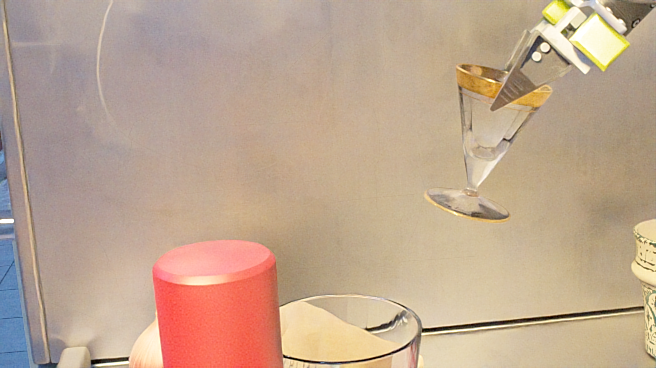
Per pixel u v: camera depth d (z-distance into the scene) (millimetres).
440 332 794
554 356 735
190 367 368
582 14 553
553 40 559
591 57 538
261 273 367
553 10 621
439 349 758
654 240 738
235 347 365
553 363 723
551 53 564
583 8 568
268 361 377
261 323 371
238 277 360
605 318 807
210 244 400
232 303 360
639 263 706
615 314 817
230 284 358
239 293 361
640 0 482
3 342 2870
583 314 818
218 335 362
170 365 375
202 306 359
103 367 748
